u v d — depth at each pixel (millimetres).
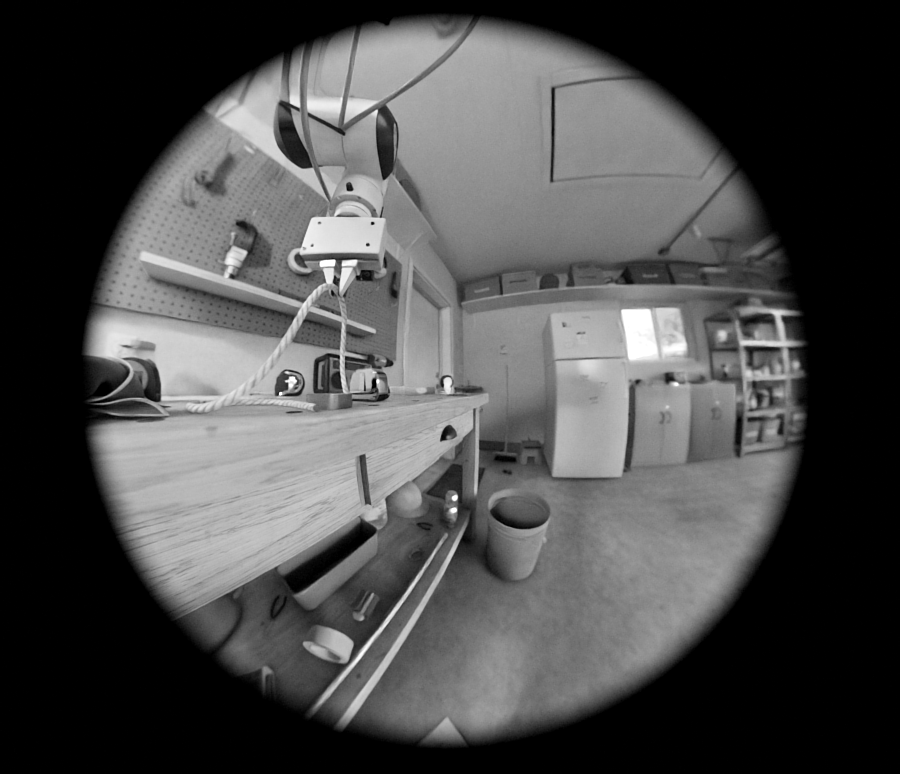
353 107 69
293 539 112
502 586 465
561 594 366
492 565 555
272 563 84
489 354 2372
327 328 652
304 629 150
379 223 189
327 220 168
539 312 2081
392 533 592
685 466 828
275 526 101
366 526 529
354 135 97
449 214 1216
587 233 1174
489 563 579
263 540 86
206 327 255
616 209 809
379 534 576
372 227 187
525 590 426
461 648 234
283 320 473
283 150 83
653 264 1118
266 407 157
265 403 176
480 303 2174
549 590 399
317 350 633
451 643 252
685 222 563
